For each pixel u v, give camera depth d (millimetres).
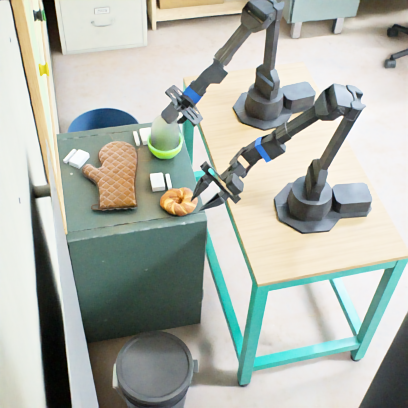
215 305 2572
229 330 2370
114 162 2161
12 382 520
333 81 3506
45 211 1237
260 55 3637
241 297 2600
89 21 3463
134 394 2061
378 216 2034
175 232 2060
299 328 2516
